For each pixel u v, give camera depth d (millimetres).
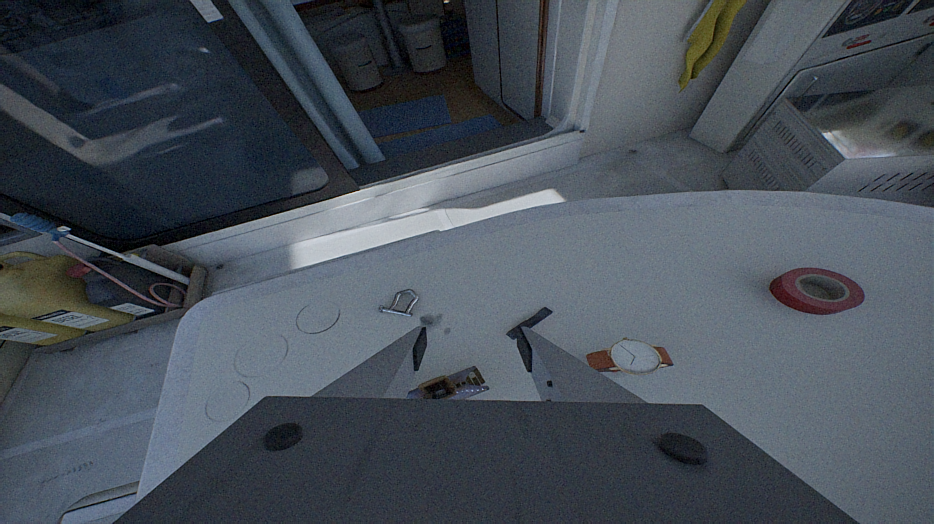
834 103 948
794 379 288
